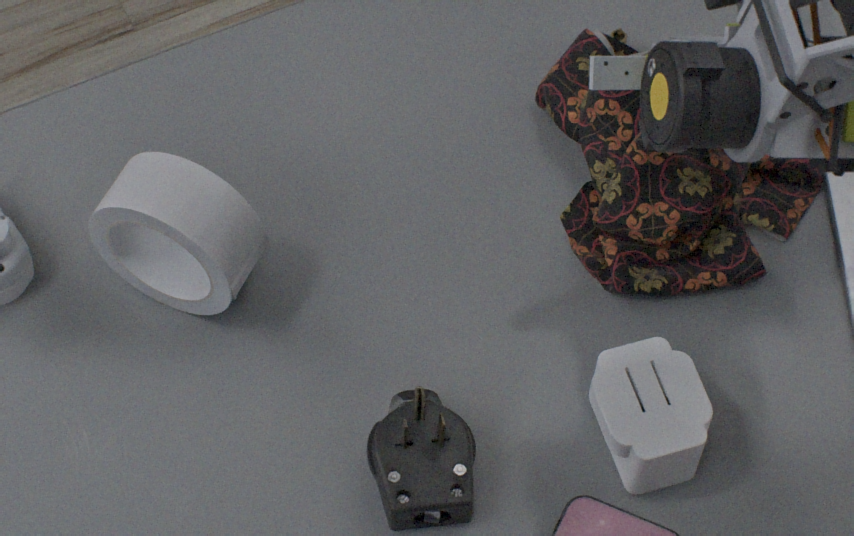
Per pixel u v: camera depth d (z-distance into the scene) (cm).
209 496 125.2
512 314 133.1
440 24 146.2
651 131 110.3
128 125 140.4
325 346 131.3
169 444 127.0
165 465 126.2
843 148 109.3
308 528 124.2
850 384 131.0
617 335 132.5
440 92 142.8
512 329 132.5
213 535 123.7
